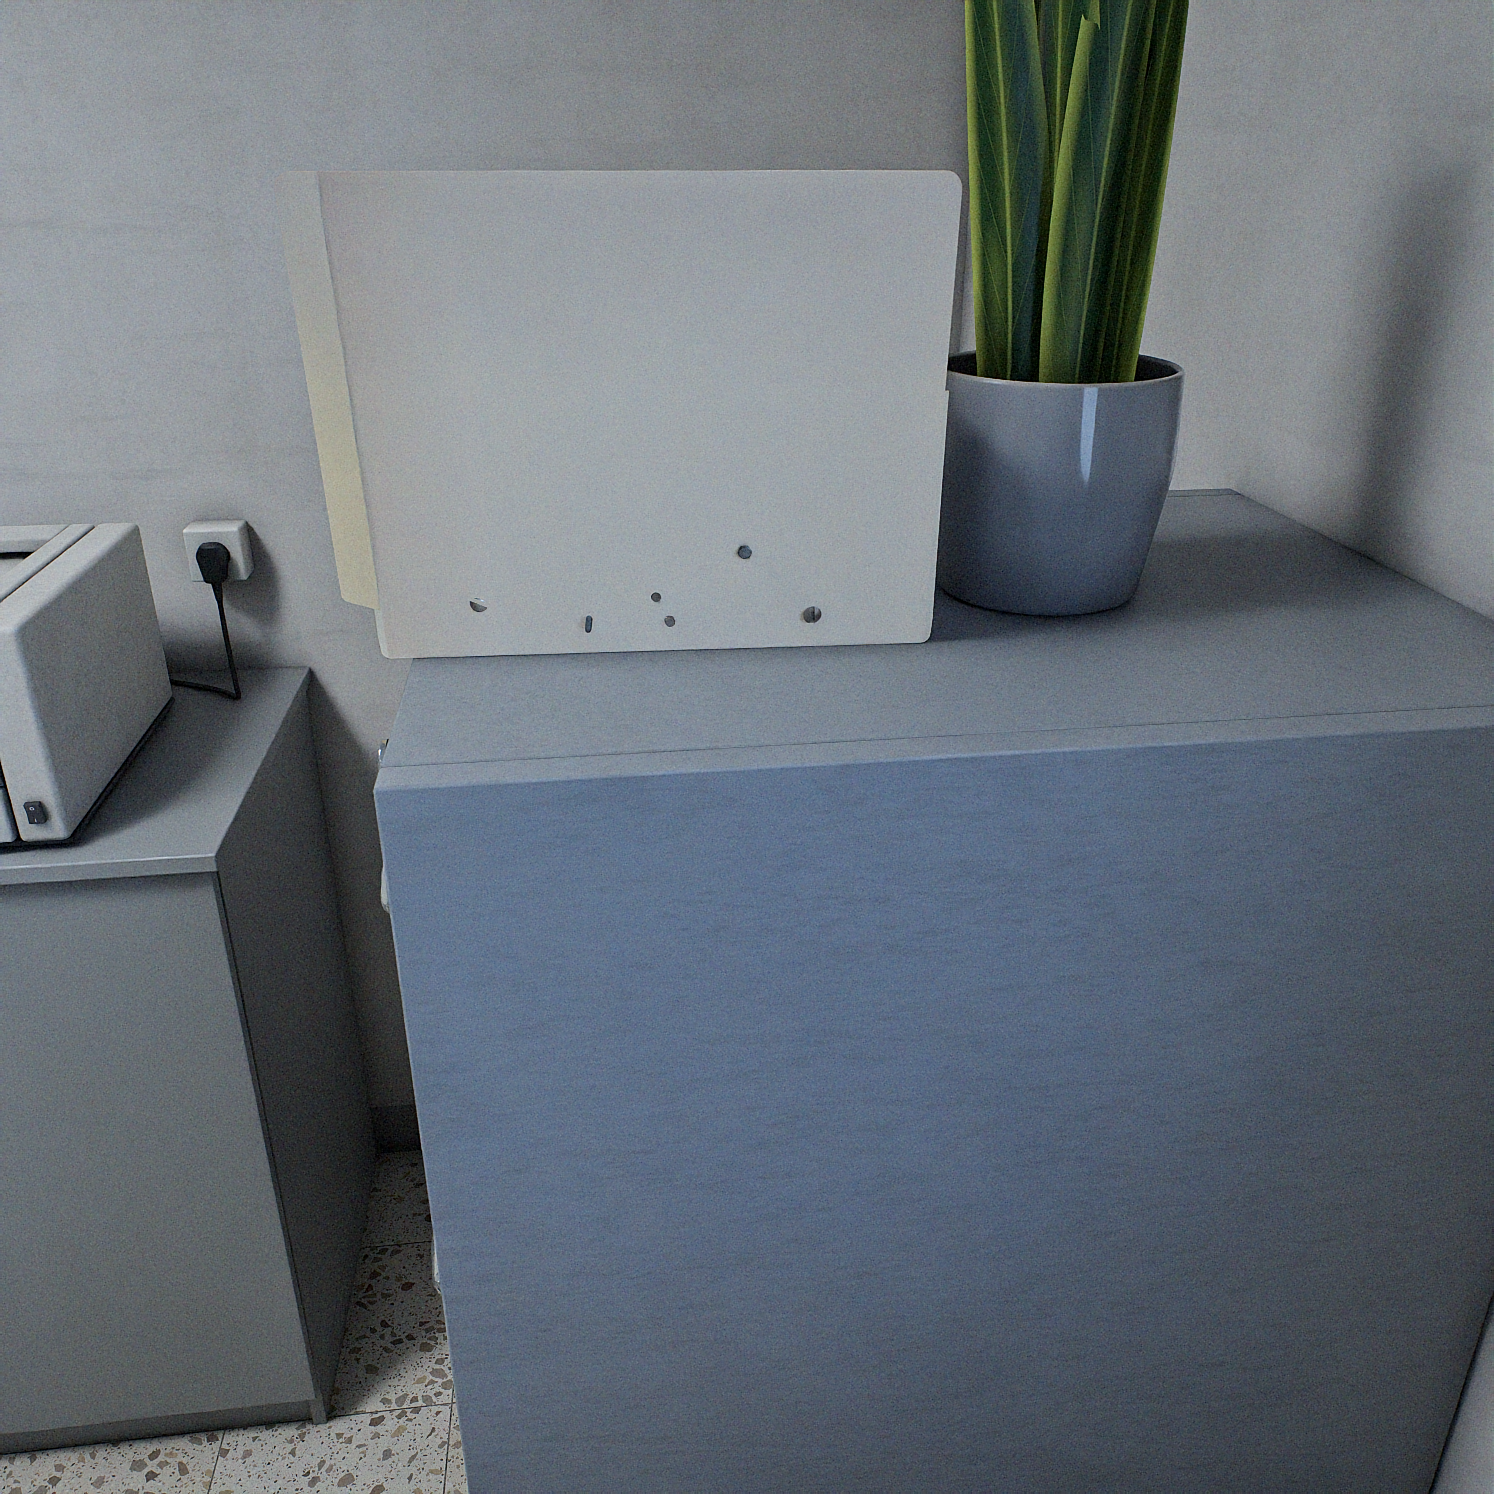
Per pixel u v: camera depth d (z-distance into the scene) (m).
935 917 0.618
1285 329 0.965
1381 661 0.691
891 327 0.627
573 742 0.595
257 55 1.537
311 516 1.765
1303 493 0.953
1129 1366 0.768
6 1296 1.562
